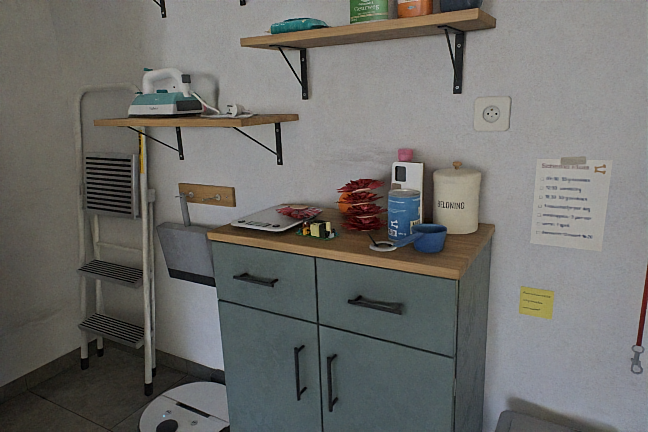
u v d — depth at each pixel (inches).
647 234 40.21
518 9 41.02
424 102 47.04
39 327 76.37
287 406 47.37
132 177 68.94
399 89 48.03
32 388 76.03
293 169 57.20
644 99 38.12
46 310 77.05
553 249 44.23
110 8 66.52
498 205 45.79
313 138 54.68
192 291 72.46
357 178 52.98
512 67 42.30
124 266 74.62
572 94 40.48
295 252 41.87
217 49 58.70
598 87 39.44
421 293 36.60
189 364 76.65
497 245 46.78
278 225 45.12
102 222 80.03
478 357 45.69
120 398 72.24
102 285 84.65
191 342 75.60
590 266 43.00
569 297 44.56
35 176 73.47
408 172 43.35
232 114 48.48
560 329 45.69
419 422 39.63
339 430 44.52
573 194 42.21
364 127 51.03
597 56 38.98
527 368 48.29
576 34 39.35
